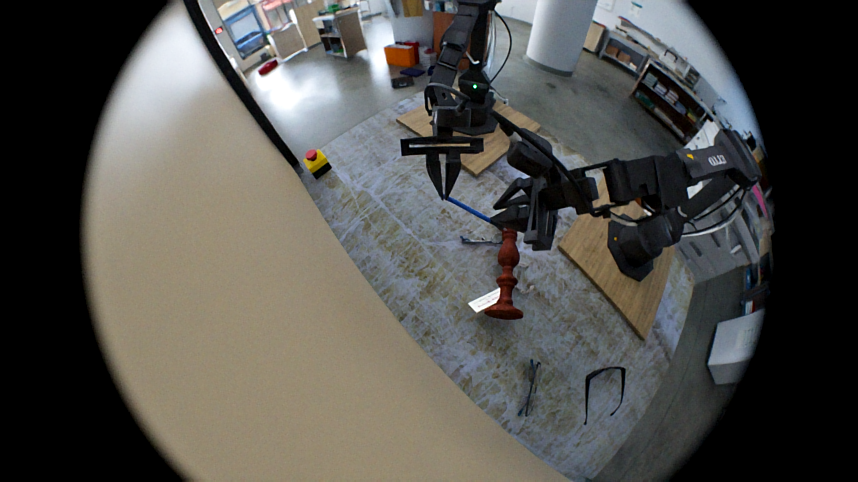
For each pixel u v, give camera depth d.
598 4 2.226
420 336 0.418
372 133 0.696
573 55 2.048
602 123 1.885
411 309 0.443
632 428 0.241
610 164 0.177
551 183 0.226
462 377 0.375
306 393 0.068
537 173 0.206
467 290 0.454
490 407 0.341
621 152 1.670
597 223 0.486
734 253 0.389
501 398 0.348
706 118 1.261
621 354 0.345
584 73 2.572
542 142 0.204
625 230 0.431
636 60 2.642
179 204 0.058
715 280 0.928
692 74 1.404
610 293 0.404
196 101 0.107
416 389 0.184
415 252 0.499
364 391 0.109
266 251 0.129
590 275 0.429
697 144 0.833
